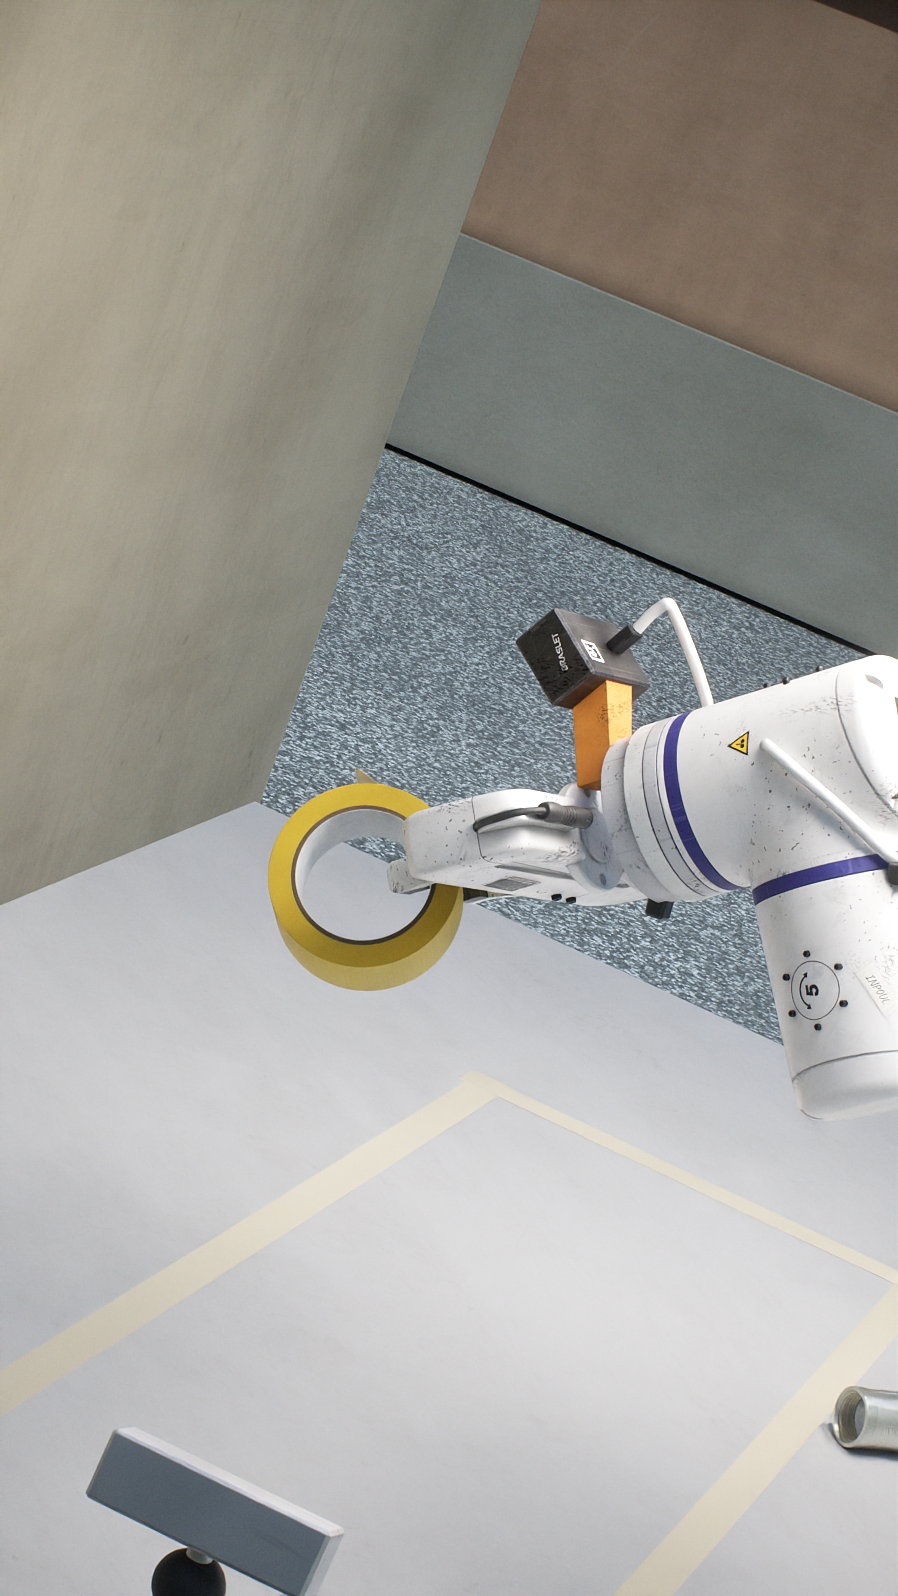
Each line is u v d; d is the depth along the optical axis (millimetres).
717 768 2154
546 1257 2730
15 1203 2519
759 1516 2459
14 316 3096
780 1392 2649
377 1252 2641
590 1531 2362
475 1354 2543
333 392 3851
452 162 3889
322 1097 2866
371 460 4042
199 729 3900
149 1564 2144
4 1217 2494
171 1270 2505
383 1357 2492
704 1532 2411
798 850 2127
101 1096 2729
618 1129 3008
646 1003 3303
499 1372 2530
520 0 3873
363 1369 2466
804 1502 2499
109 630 3566
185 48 3181
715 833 2160
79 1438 2253
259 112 3381
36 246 3079
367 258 3781
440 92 3774
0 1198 2518
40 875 3662
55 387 3228
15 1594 2065
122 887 3134
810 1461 2561
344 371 3855
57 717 3537
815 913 2120
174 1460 1471
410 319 3970
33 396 3195
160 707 3772
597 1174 2907
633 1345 2640
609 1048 3170
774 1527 2451
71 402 3272
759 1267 2844
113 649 3595
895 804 2120
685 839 2169
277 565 3911
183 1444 2290
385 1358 2492
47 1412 2269
